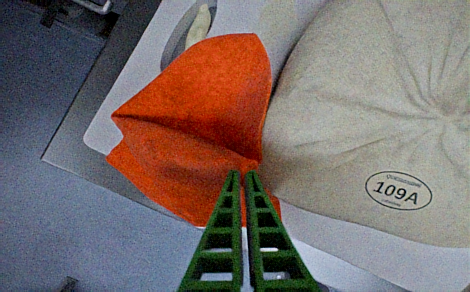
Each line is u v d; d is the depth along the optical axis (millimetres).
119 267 1259
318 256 261
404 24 132
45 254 1261
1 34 1076
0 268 1283
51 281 1287
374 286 264
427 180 147
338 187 148
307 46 143
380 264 238
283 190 154
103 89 238
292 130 142
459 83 141
